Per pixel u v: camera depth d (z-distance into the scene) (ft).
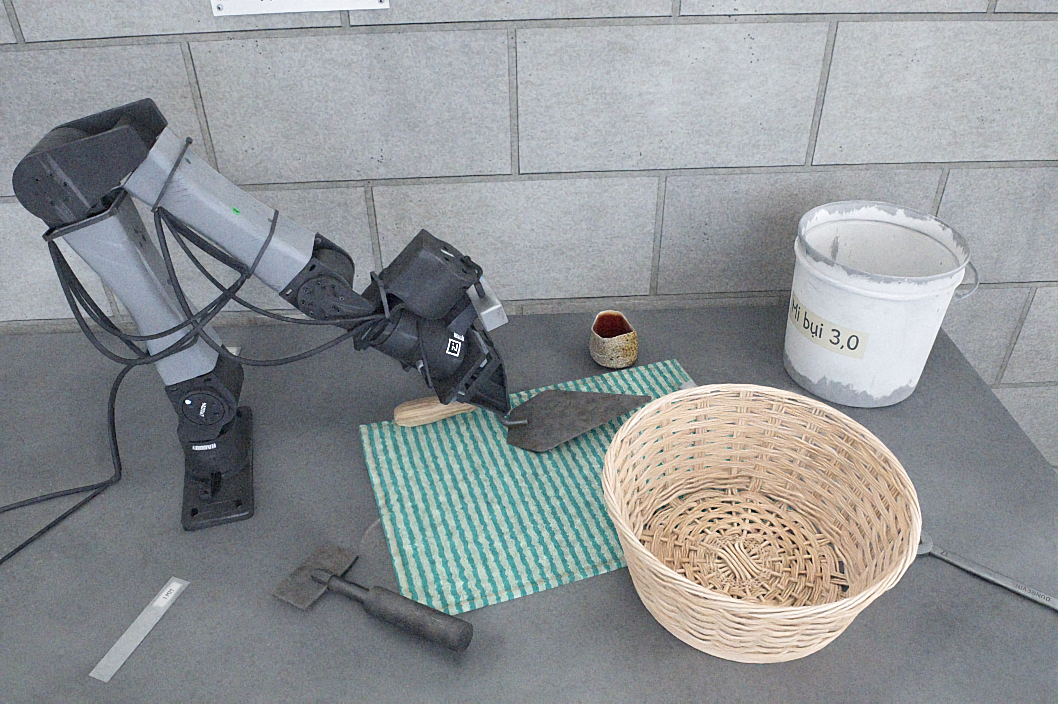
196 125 3.413
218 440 2.912
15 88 3.282
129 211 2.479
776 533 2.777
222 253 2.446
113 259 2.439
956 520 2.801
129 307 2.540
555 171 3.605
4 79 3.258
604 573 2.656
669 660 2.390
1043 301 4.118
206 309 2.443
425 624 2.386
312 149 3.499
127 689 2.336
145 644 2.461
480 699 2.301
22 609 2.568
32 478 3.059
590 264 3.889
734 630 2.199
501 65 3.323
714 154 3.586
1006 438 3.134
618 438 2.560
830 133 3.548
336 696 2.315
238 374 2.895
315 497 2.959
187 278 3.842
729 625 2.179
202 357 2.692
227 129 3.430
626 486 2.637
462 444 3.158
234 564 2.712
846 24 3.275
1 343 3.807
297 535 2.812
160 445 3.202
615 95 3.415
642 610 2.536
